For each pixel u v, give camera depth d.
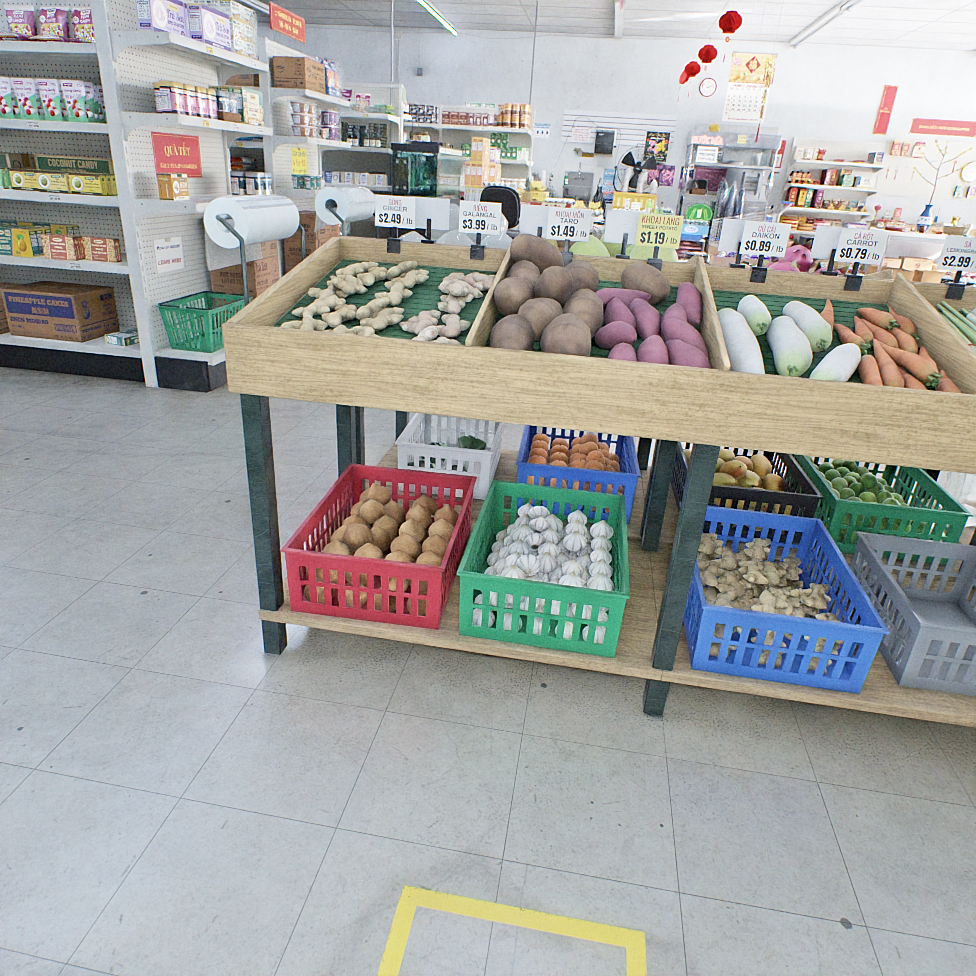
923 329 1.453
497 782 1.358
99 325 3.617
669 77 10.107
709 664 1.494
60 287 3.574
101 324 3.631
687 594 1.416
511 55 10.323
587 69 10.236
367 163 7.380
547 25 9.677
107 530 2.161
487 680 1.629
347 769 1.366
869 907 1.160
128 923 1.066
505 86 10.502
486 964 1.043
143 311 3.335
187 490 2.450
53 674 1.560
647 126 10.391
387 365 1.293
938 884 1.206
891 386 1.254
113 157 3.058
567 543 1.754
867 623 1.462
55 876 1.127
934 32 8.518
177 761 1.358
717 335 1.300
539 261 1.635
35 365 3.611
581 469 2.060
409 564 1.513
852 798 1.370
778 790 1.379
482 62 10.422
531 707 1.555
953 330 1.345
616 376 1.231
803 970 1.060
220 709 1.493
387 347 1.278
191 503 2.361
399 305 1.574
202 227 3.743
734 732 1.519
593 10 8.627
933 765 1.462
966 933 1.127
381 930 1.081
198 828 1.225
